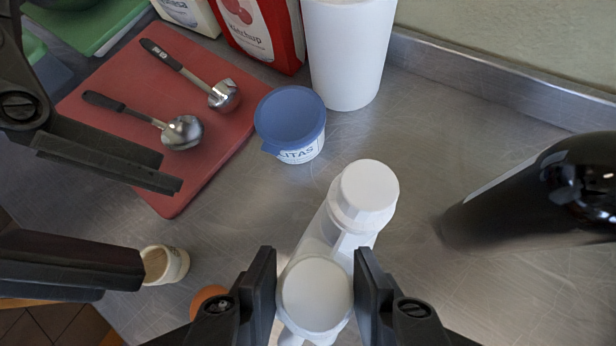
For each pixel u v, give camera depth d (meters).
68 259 0.073
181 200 0.427
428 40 0.410
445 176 0.398
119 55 0.581
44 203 0.480
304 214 0.406
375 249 0.373
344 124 0.455
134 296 0.395
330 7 0.286
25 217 0.474
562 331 0.311
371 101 0.465
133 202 0.455
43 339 1.221
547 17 0.320
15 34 0.076
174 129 0.479
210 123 0.477
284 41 0.432
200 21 0.545
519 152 0.396
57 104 0.550
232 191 0.437
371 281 0.090
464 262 0.351
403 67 0.474
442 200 0.385
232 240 0.406
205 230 0.418
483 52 0.399
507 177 0.227
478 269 0.346
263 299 0.092
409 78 0.472
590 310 0.314
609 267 0.327
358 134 0.444
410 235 0.373
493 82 0.400
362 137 0.441
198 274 0.394
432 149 0.416
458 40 0.406
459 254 0.356
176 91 0.518
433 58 0.424
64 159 0.073
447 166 0.403
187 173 0.445
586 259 0.334
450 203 0.382
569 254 0.338
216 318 0.073
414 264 0.359
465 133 0.419
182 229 0.424
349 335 0.339
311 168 0.433
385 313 0.083
